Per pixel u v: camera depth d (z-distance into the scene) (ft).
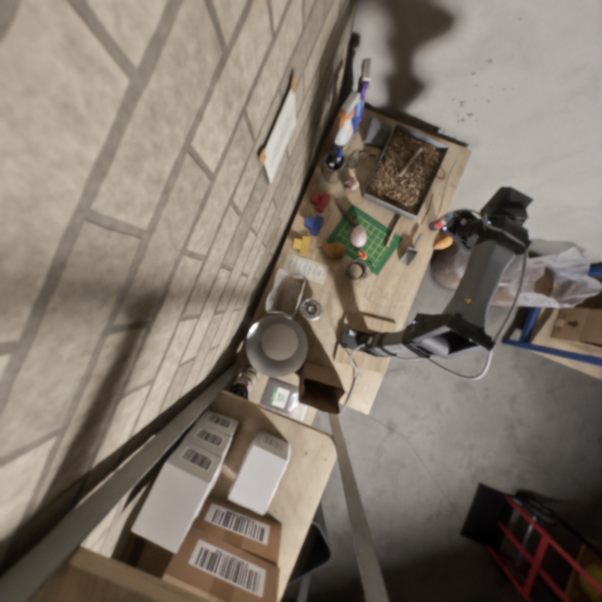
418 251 2.747
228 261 1.518
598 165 2.552
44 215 0.473
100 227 0.596
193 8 0.605
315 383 2.779
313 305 2.731
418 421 5.348
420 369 5.386
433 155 2.790
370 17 2.091
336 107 2.966
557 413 5.353
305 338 2.530
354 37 2.288
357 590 5.231
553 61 1.904
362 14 2.093
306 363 2.675
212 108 0.817
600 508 5.286
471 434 5.339
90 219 0.564
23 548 0.778
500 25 1.825
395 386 5.374
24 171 0.419
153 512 1.430
